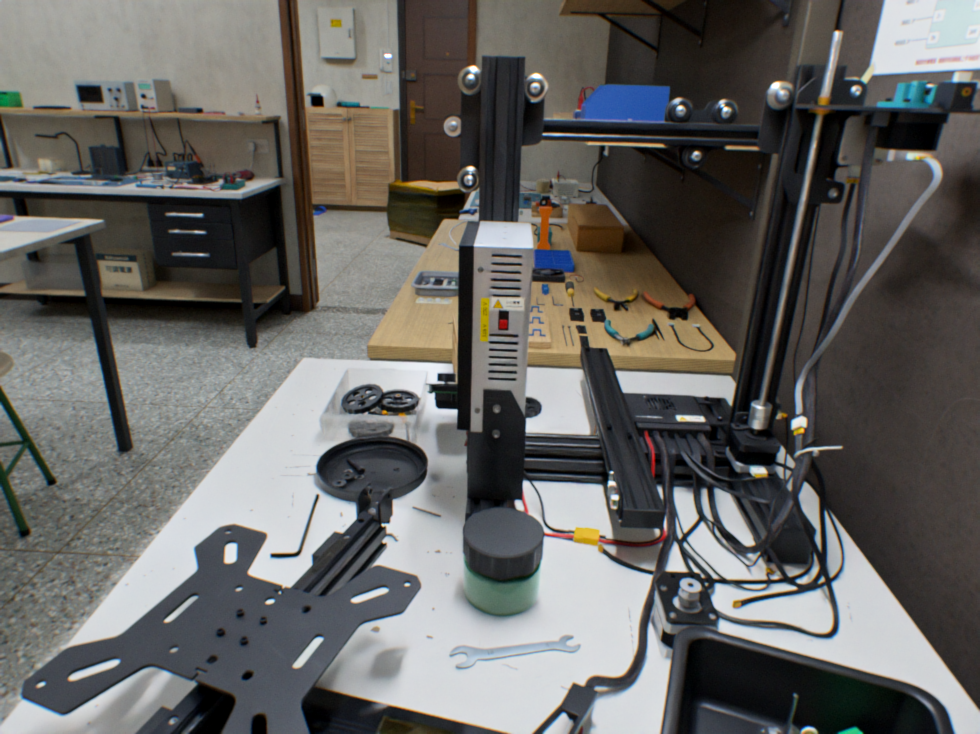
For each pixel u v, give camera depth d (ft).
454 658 1.719
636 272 5.574
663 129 2.128
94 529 6.178
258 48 10.688
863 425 2.502
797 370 3.095
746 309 3.373
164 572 1.990
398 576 1.700
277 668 1.420
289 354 10.363
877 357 2.427
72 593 5.398
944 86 1.751
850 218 2.665
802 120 2.012
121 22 10.630
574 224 6.581
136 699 1.577
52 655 4.811
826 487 2.769
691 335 4.125
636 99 4.260
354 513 2.294
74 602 5.306
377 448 2.704
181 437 7.832
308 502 2.347
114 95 10.505
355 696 1.591
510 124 2.079
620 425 2.507
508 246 1.832
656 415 2.748
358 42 21.657
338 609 1.586
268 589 1.643
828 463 2.760
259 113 10.626
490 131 2.089
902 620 1.891
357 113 21.412
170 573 1.987
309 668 1.423
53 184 9.744
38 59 10.895
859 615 1.905
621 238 6.207
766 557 2.092
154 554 2.065
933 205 2.139
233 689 1.368
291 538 2.157
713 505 2.331
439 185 17.983
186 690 1.605
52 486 6.812
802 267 2.197
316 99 21.976
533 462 2.480
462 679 1.658
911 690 1.439
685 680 1.513
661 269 5.697
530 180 11.290
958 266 2.006
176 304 12.427
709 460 2.384
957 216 2.021
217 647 1.469
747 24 3.989
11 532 6.102
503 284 1.868
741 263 3.916
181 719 1.352
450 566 2.052
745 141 2.130
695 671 1.584
